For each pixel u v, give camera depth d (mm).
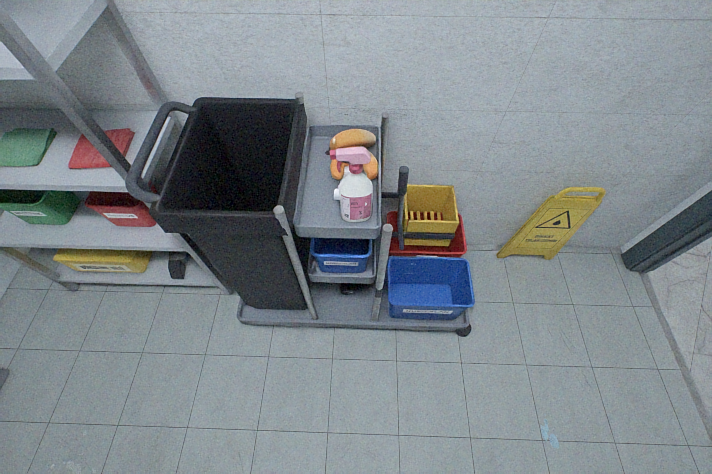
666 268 1853
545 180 1459
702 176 1409
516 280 1820
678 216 1552
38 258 1894
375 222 998
